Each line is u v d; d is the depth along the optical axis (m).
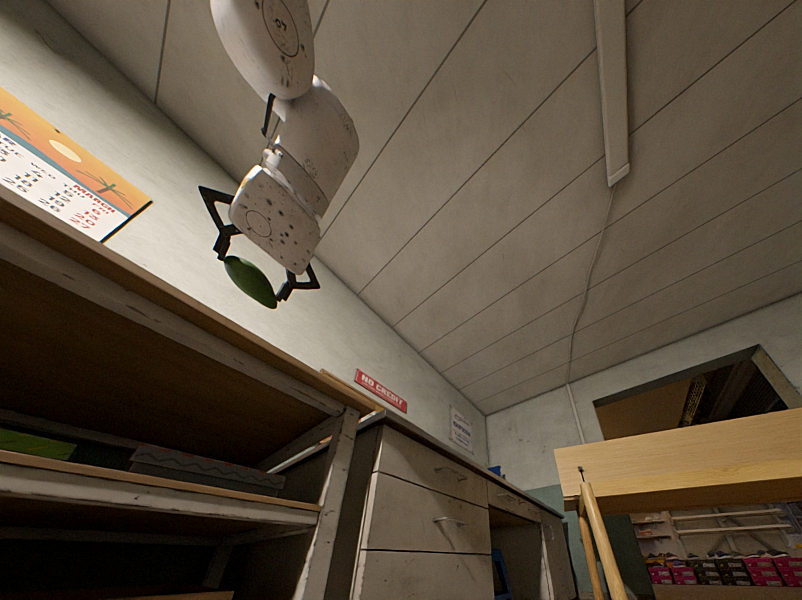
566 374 2.050
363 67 0.771
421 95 0.819
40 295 0.270
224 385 0.409
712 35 0.734
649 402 2.368
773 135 0.910
